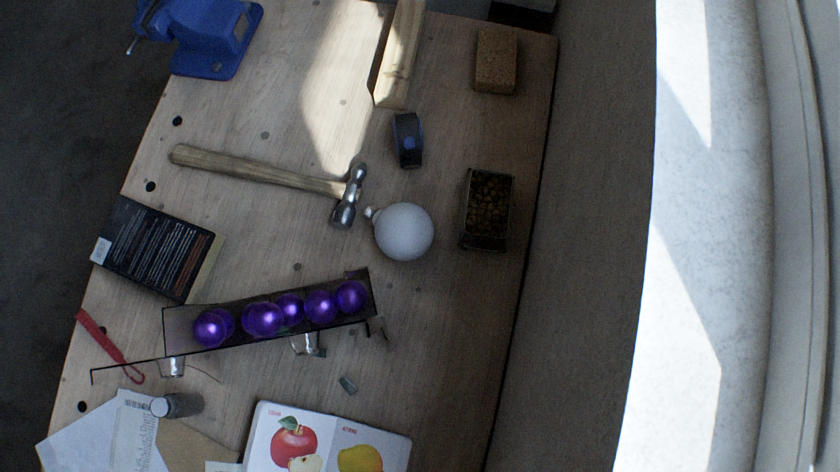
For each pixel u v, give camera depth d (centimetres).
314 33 78.1
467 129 73.1
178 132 73.4
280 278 67.2
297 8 79.7
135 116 175.7
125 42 186.0
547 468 35.3
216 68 74.0
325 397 63.0
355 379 63.6
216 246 65.9
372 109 74.1
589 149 45.8
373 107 74.2
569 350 38.2
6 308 155.2
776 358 24.2
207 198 70.4
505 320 65.7
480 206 68.3
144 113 176.0
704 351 25.3
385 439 58.0
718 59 30.6
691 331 25.6
